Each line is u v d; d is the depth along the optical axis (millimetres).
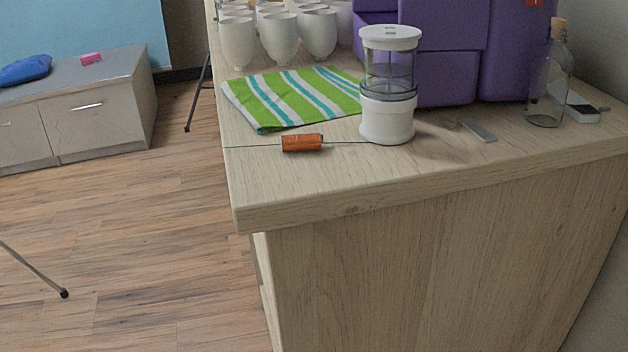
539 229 391
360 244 335
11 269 1430
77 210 1771
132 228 1647
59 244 1565
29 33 2390
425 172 304
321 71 498
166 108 2752
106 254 1511
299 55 581
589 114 358
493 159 315
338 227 320
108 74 2024
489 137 340
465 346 472
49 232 1635
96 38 2546
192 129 2433
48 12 2364
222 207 1748
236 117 405
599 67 444
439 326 430
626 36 390
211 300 1309
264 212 284
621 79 413
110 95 2014
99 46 2579
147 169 2056
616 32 403
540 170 333
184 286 1365
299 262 329
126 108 2071
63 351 1118
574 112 371
